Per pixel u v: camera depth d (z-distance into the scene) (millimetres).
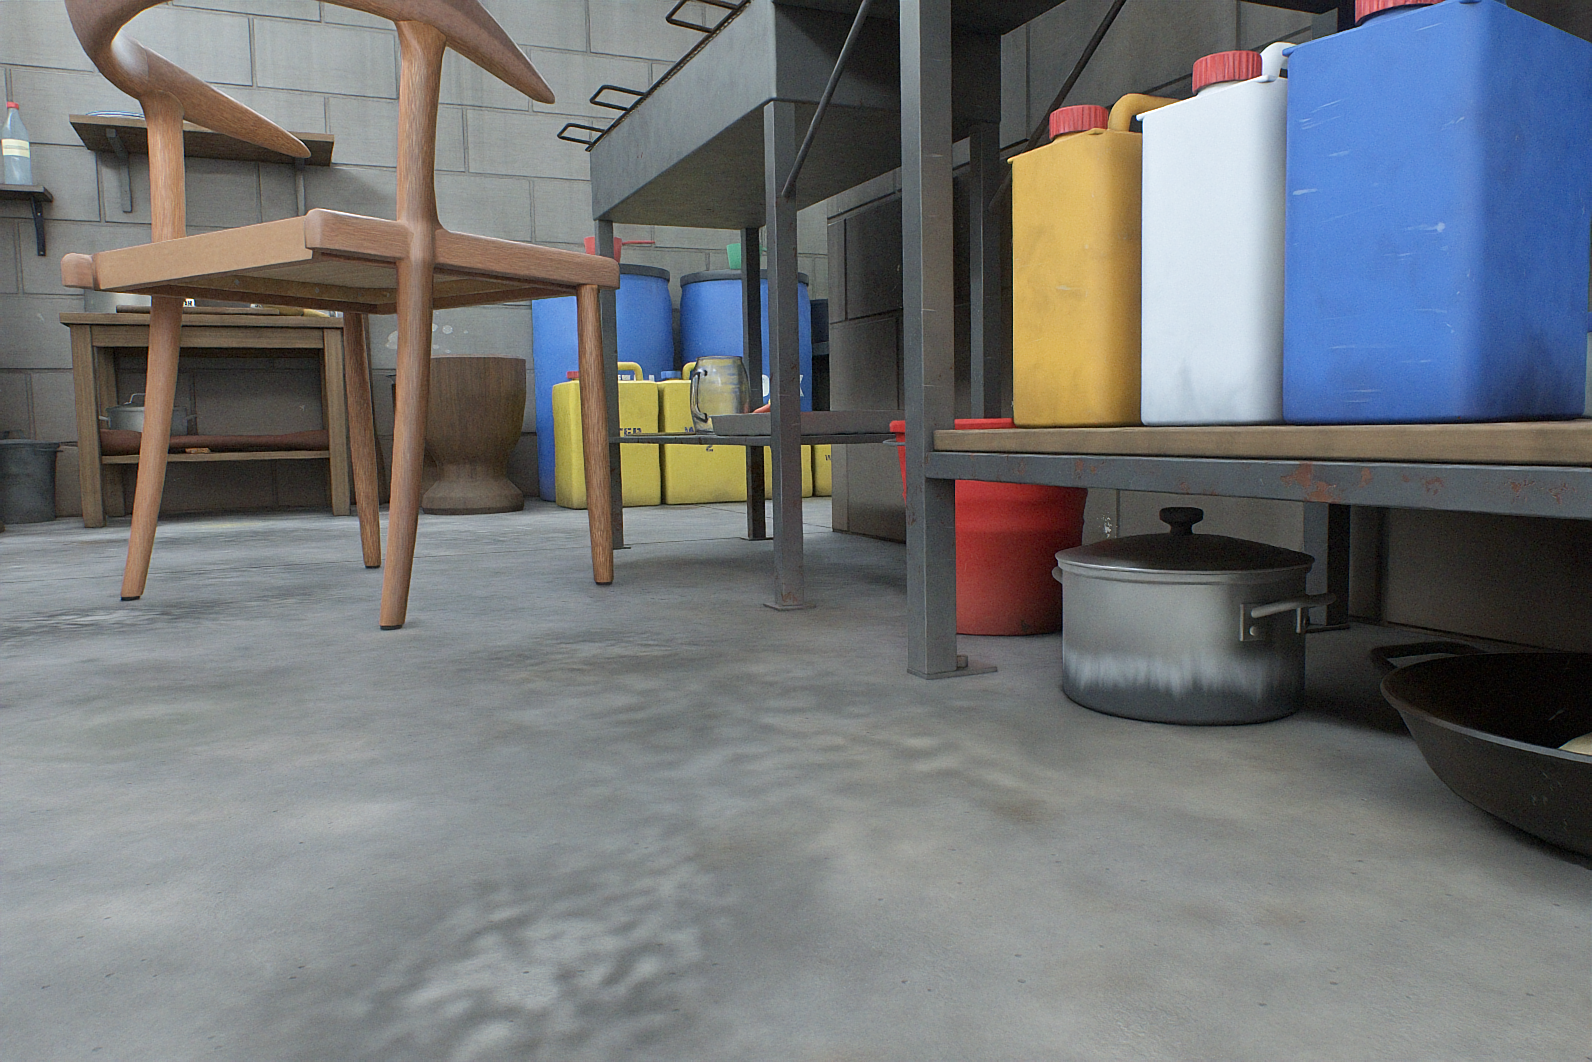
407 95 1479
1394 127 702
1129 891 607
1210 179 857
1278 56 895
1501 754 616
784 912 589
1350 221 728
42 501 3531
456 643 1360
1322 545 1328
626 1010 493
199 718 1022
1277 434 719
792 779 811
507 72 1601
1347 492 665
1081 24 1777
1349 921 565
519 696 1081
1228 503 1550
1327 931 555
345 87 3989
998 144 1650
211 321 3339
